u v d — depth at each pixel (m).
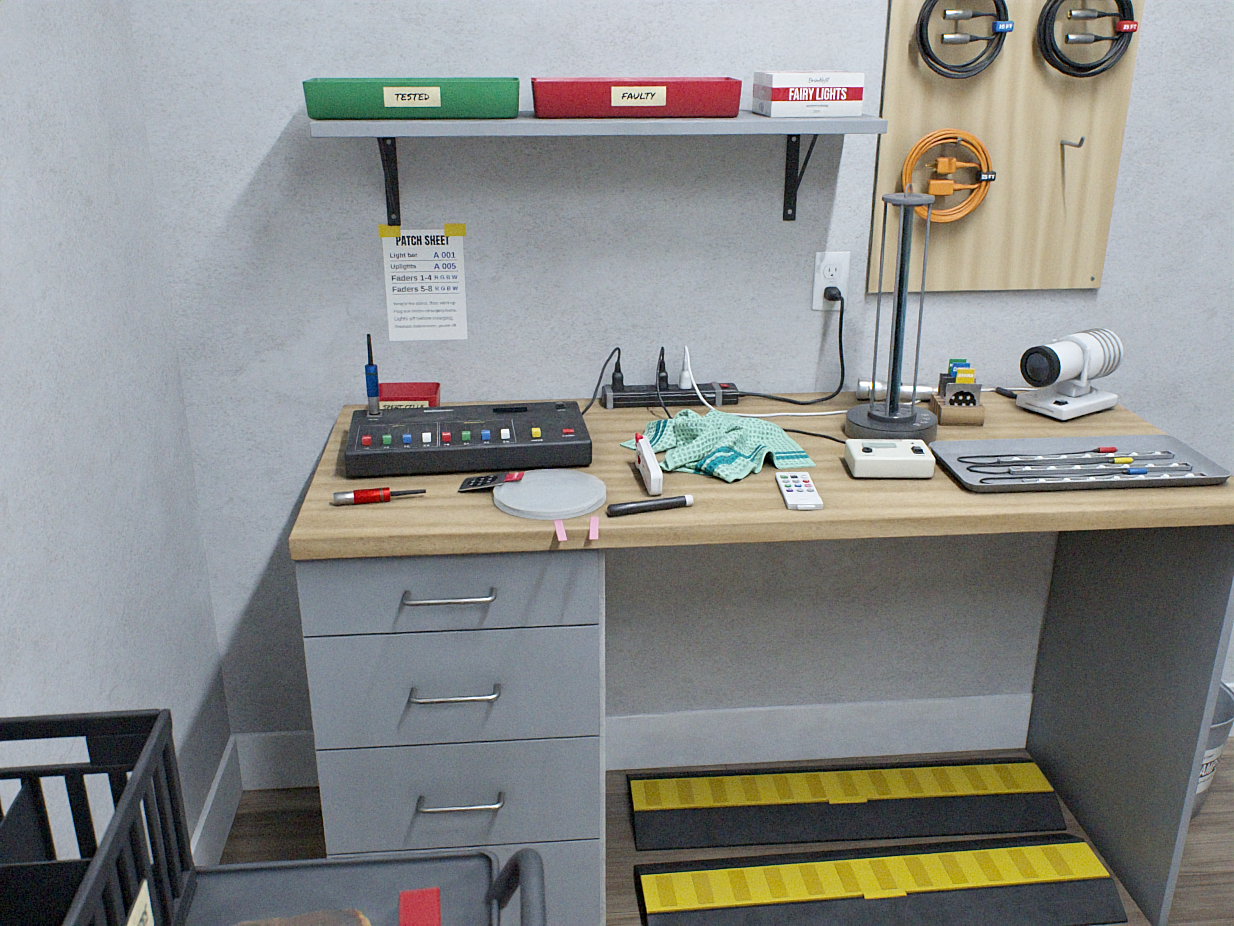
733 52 2.085
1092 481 1.824
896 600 2.529
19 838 1.018
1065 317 2.328
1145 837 2.174
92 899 0.830
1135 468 1.886
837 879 2.211
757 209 2.192
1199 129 2.215
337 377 2.234
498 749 1.847
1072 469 1.894
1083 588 2.383
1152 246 2.290
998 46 2.066
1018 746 2.684
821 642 2.550
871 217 2.217
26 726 1.025
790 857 2.290
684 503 1.766
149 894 0.968
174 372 2.164
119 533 1.837
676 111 1.933
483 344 2.237
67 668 1.610
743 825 2.390
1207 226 2.286
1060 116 2.161
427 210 2.136
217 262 2.135
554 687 1.815
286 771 2.526
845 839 2.382
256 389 2.228
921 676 2.606
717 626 2.511
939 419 2.126
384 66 2.040
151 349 2.031
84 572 1.684
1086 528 1.778
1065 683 2.475
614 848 2.361
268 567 2.363
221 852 2.335
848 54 2.105
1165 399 2.414
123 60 1.930
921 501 1.795
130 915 0.912
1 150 1.452
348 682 1.778
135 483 1.922
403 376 2.245
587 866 1.947
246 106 2.042
